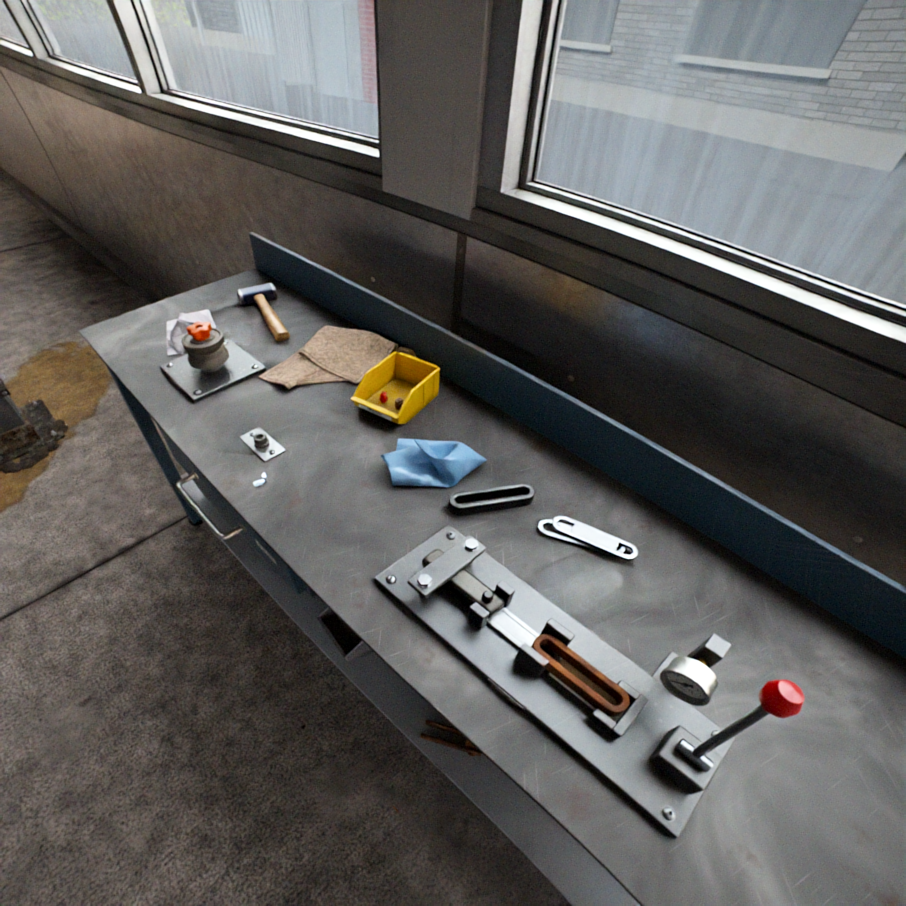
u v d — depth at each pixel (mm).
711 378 854
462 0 766
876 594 673
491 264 1064
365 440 979
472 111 872
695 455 963
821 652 696
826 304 687
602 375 1022
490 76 822
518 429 1020
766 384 788
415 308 1323
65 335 2745
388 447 968
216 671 1472
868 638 714
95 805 1203
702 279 775
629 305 892
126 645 1507
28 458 2035
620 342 949
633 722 611
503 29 760
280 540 807
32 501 1889
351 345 1164
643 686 646
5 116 3394
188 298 1353
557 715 617
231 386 1081
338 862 1147
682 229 820
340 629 1339
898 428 678
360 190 1212
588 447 940
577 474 940
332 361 1130
